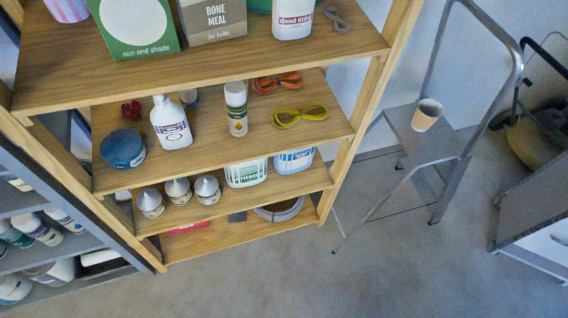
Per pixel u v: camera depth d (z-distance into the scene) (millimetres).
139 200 1244
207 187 1285
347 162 1293
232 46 783
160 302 1636
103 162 999
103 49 748
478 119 2360
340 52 796
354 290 1725
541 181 1671
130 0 632
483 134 2378
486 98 2126
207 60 751
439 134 1328
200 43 774
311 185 1437
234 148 1058
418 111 1251
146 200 1234
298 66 770
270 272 1748
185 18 709
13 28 873
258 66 751
